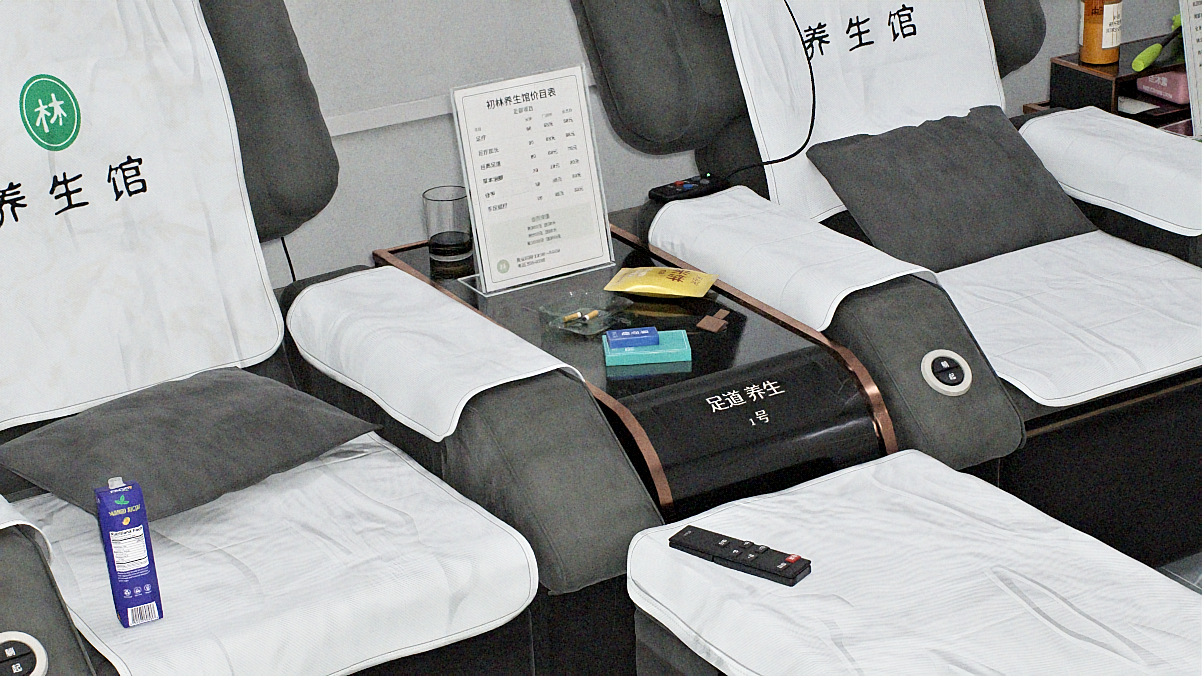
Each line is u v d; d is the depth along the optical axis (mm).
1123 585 2429
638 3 3415
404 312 2993
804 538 2566
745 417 2828
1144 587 2422
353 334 2956
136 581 2441
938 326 2984
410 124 4427
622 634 2758
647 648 2632
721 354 2950
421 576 2548
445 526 2659
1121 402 3175
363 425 2850
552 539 2638
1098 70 3830
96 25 2987
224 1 3152
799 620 2388
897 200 3410
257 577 2555
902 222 3391
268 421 2782
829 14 3535
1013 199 3477
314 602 2495
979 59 3657
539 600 2703
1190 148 3519
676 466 2761
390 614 2525
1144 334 3130
